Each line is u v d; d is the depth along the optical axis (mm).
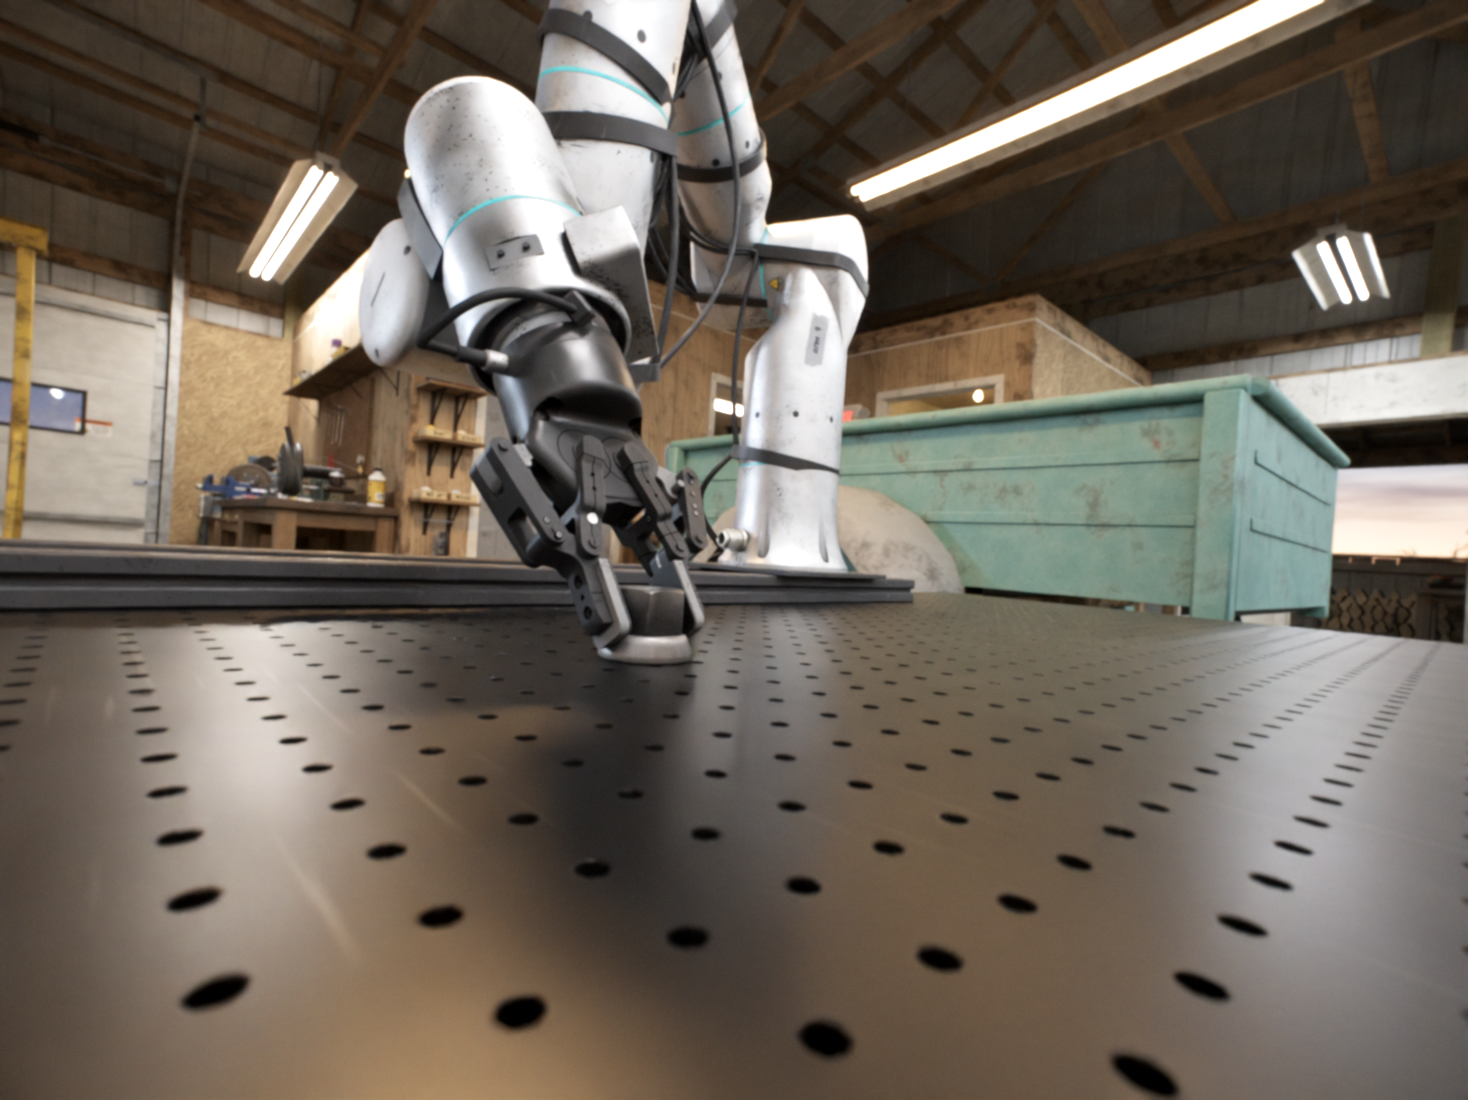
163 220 5893
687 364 4983
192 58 5220
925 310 7868
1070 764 195
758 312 839
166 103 5534
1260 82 4100
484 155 396
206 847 114
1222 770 200
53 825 120
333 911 97
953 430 1978
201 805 130
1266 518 1628
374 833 123
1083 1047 80
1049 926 106
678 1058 74
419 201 428
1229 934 108
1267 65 5783
